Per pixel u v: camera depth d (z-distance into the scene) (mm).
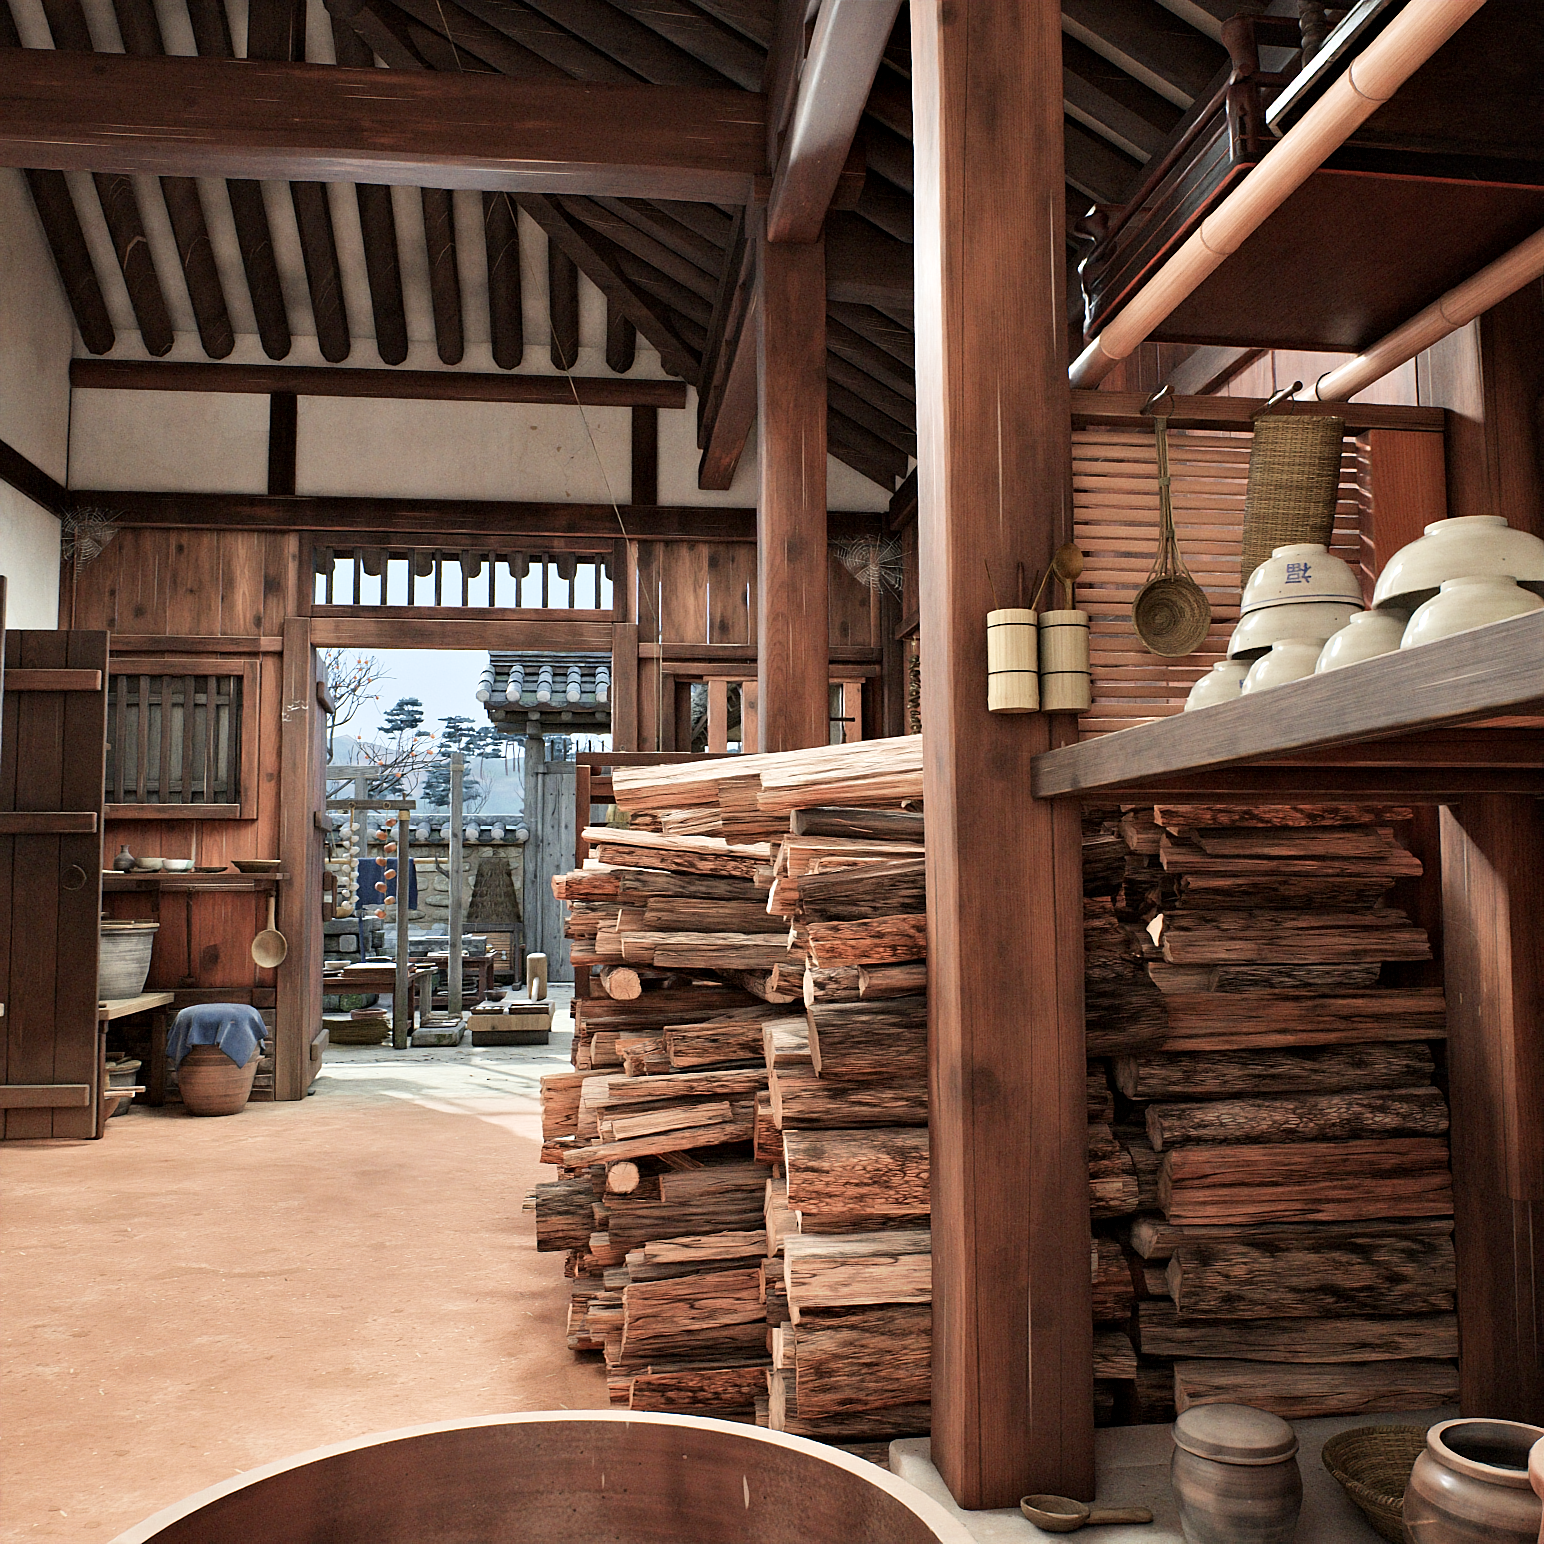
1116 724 2125
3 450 5578
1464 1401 2120
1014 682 1872
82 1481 2219
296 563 6450
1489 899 2074
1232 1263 2169
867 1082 2171
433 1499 1257
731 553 6726
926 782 2078
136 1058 6126
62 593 6225
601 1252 2672
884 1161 2109
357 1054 7925
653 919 2638
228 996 6208
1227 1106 2241
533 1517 1284
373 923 11332
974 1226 1879
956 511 1954
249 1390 2630
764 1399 2426
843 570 6794
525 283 6368
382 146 3945
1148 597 2030
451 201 5959
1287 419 1947
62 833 5211
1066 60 3560
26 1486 2198
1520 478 2088
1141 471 2162
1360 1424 2132
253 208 5855
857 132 4130
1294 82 1406
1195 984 2321
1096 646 2130
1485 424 2091
